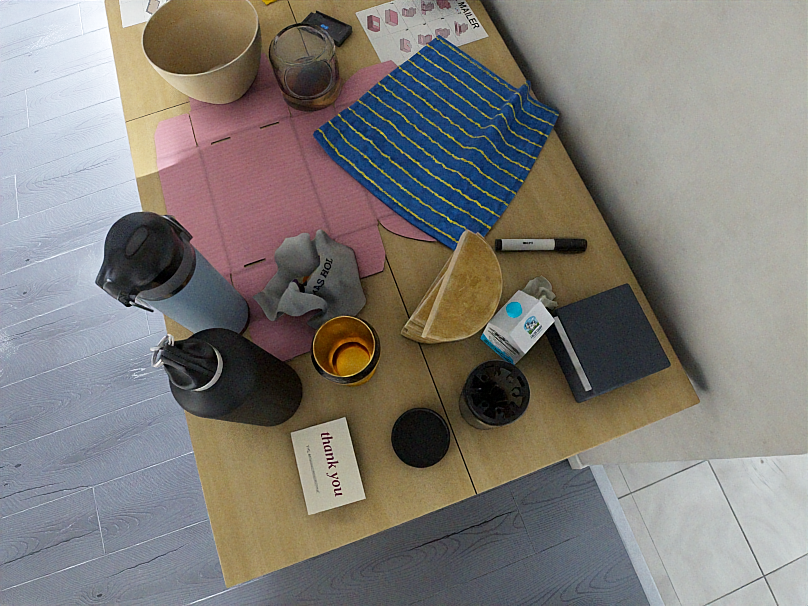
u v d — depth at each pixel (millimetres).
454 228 760
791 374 539
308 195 786
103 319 1546
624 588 1293
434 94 840
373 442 669
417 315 611
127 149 1747
